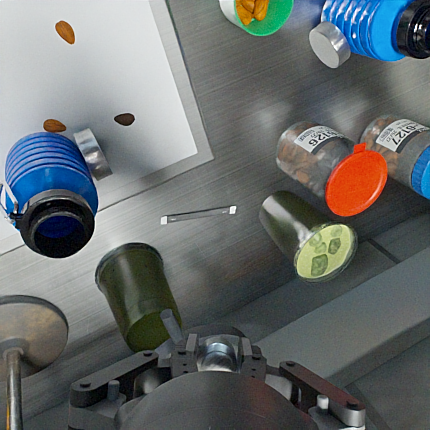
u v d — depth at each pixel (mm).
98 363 667
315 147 539
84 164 427
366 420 546
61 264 558
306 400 210
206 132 528
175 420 120
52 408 678
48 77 427
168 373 232
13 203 350
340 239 577
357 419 185
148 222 581
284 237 580
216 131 556
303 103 589
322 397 195
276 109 576
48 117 445
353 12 486
